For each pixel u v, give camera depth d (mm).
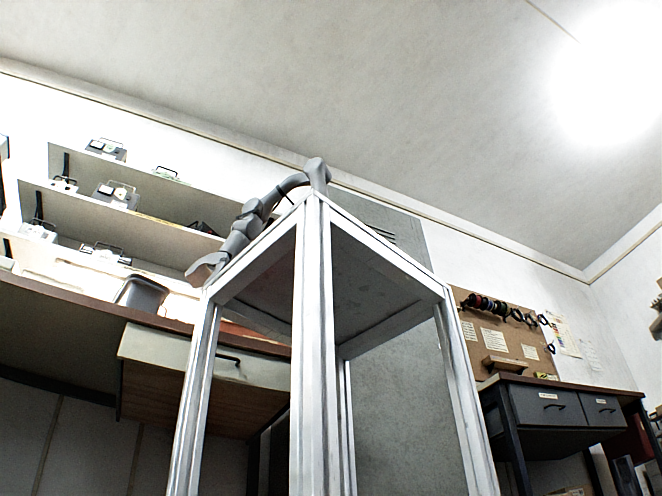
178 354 902
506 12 2107
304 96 2496
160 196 1770
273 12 2087
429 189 3109
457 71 2398
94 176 1655
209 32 2140
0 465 932
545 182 3087
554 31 2180
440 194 3150
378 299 909
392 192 3083
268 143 2740
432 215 3147
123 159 1710
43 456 1019
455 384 737
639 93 2267
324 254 606
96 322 898
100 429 1176
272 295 881
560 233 3542
